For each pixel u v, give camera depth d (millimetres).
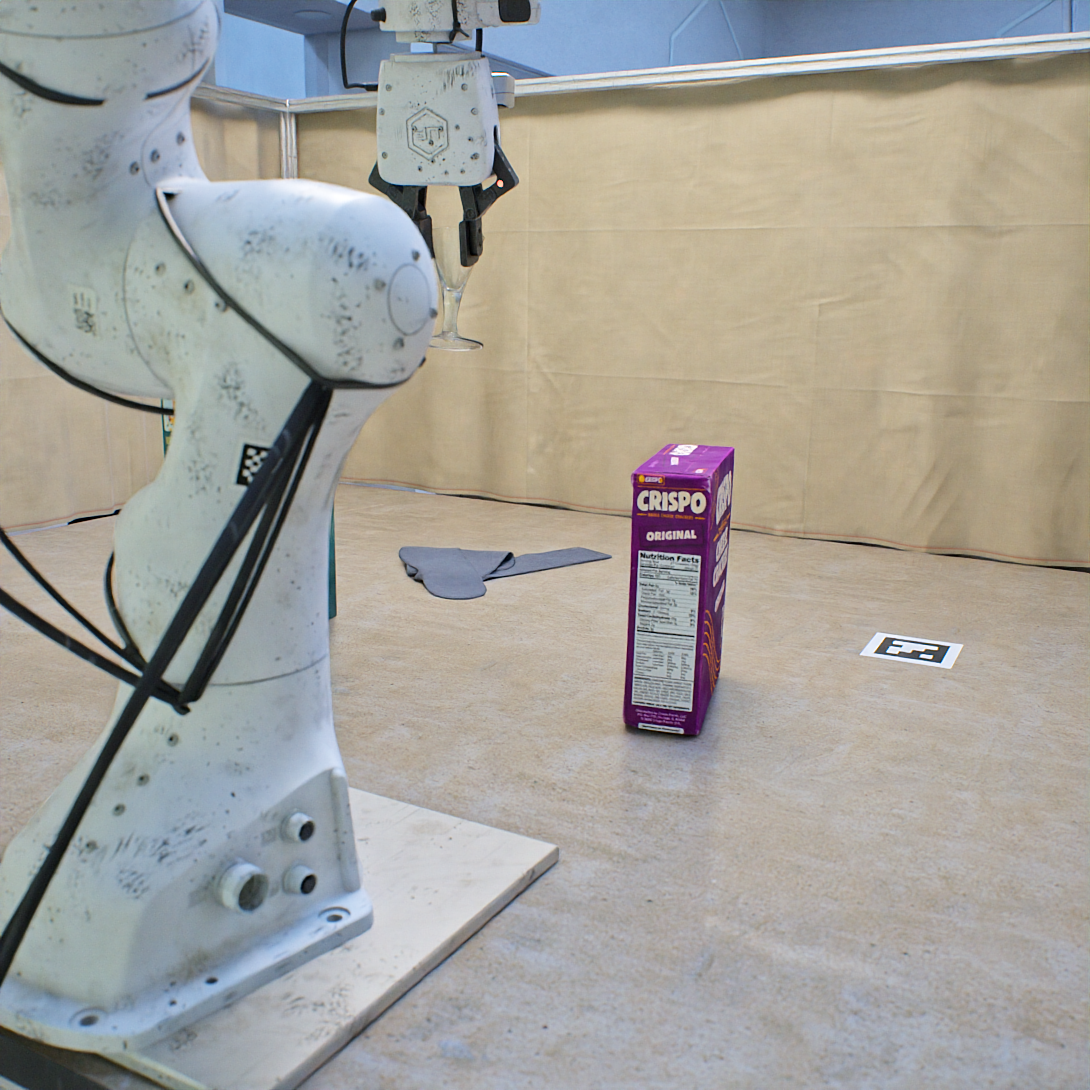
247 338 519
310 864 618
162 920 548
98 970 539
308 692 617
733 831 763
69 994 545
